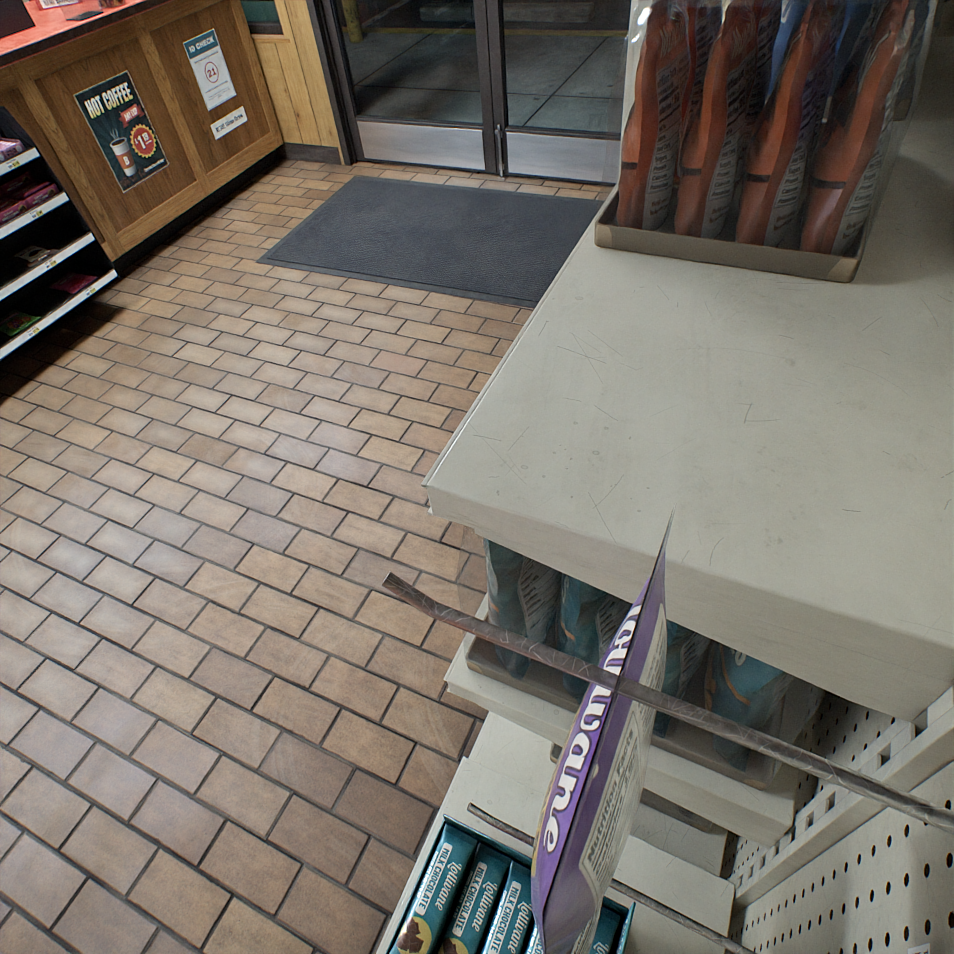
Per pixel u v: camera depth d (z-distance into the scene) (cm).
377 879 126.6
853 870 42.4
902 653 32.1
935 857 32.5
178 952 122.2
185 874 130.8
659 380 44.6
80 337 270.4
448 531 182.2
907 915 33.8
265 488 200.6
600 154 301.3
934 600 31.8
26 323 247.4
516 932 64.8
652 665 21.9
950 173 59.5
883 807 40.2
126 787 143.6
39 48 242.1
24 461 221.0
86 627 173.0
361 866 128.4
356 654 159.6
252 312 269.4
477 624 20.0
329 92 334.0
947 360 43.1
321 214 322.4
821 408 41.3
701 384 43.9
